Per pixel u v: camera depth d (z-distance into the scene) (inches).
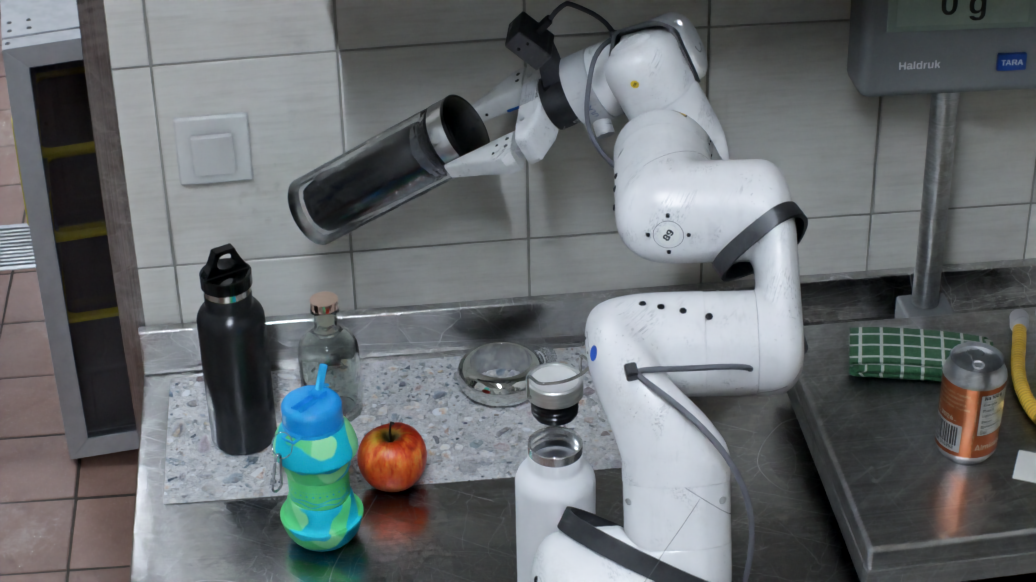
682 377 60.27
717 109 85.40
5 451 141.76
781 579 75.71
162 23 80.23
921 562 72.85
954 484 75.37
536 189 86.58
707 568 58.48
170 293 87.35
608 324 59.86
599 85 73.96
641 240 61.93
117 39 80.37
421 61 82.59
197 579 76.39
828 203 88.64
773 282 60.45
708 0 82.58
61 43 122.65
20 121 124.74
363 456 79.82
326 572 76.68
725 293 61.05
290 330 88.09
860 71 80.04
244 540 78.43
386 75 82.76
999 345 83.51
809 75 84.97
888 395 80.57
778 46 84.04
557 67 74.68
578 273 89.20
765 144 86.61
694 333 59.95
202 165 83.44
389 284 88.40
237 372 80.67
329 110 83.36
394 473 79.59
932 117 82.63
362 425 84.90
